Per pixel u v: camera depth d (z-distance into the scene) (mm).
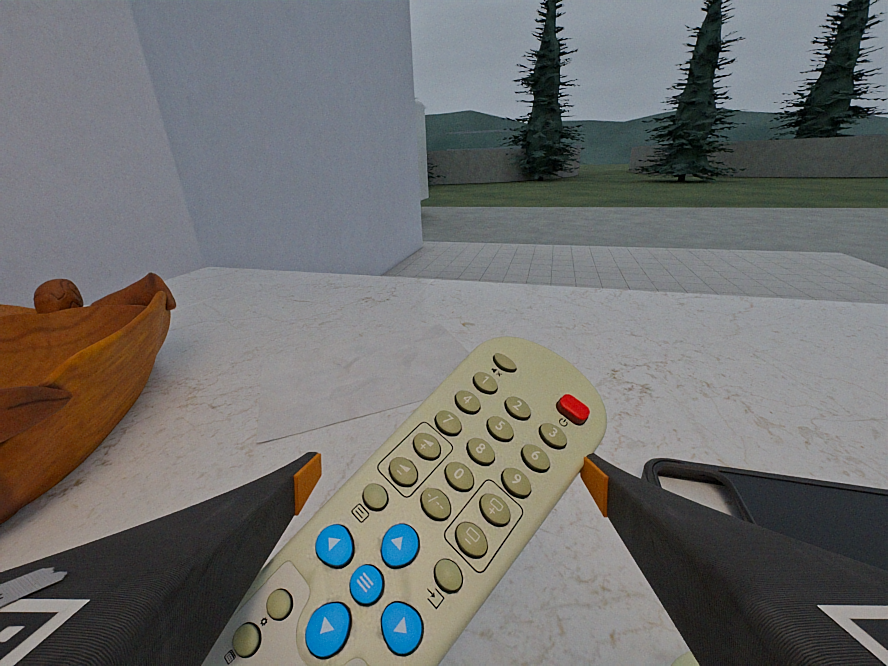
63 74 708
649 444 275
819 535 193
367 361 399
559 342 428
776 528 198
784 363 373
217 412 325
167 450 283
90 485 254
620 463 259
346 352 419
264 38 1940
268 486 96
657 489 94
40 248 695
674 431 287
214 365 402
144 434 301
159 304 332
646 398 326
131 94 822
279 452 278
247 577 81
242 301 587
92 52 748
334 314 526
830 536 193
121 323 398
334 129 2603
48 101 690
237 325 500
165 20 1458
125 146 818
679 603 71
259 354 422
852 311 485
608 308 518
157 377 382
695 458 261
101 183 781
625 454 266
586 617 173
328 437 291
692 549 69
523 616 174
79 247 753
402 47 3573
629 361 385
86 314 397
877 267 3294
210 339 462
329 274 714
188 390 358
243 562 79
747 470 233
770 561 64
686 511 83
